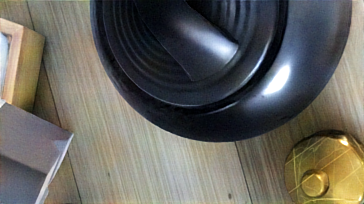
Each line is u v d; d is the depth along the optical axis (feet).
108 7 0.936
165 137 1.245
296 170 1.057
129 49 0.921
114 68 0.956
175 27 0.831
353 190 1.020
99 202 1.334
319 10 0.833
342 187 1.023
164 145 1.247
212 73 0.864
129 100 0.965
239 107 0.873
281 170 1.143
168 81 0.898
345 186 1.021
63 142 0.278
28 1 1.363
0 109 0.277
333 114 1.089
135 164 1.283
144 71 0.914
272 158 1.148
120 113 1.286
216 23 0.846
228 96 0.884
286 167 1.071
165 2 0.826
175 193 1.248
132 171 1.288
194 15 0.824
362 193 1.019
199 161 1.216
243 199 1.183
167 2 0.825
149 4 0.837
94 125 1.319
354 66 1.064
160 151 1.253
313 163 1.038
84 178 1.345
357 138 1.069
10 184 0.247
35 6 1.356
